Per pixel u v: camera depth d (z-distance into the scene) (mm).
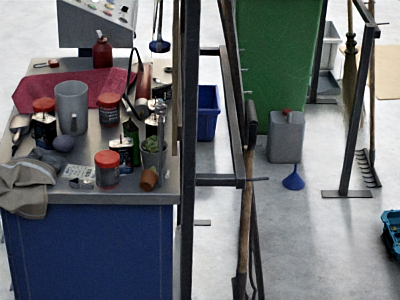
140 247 2298
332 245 3283
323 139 4054
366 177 3740
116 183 2177
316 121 4220
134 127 2236
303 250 3250
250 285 3050
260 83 3872
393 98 4485
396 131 4154
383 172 3794
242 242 2396
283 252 3235
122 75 2744
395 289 3043
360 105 3316
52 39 5086
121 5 3118
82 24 2941
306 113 4295
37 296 2406
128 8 3074
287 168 3800
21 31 5197
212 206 3507
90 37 2974
